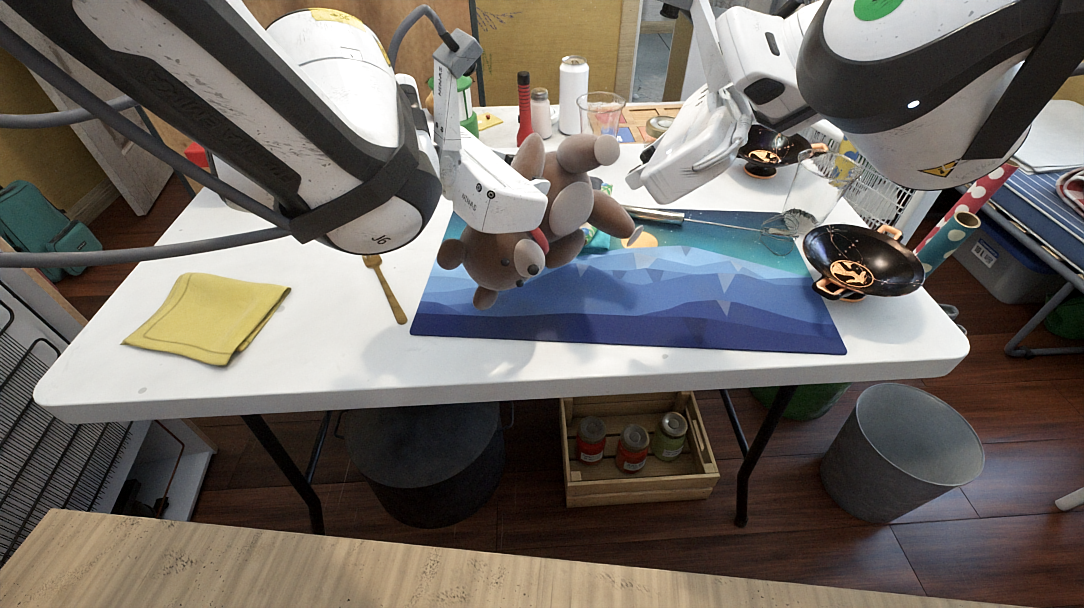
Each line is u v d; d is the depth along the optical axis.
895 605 0.427
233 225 0.830
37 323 0.889
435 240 0.800
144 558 0.455
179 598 0.431
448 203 0.878
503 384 0.600
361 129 0.286
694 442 1.260
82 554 0.457
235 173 0.357
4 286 0.819
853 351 0.630
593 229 0.765
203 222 0.837
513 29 2.349
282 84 0.223
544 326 0.658
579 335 0.646
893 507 1.091
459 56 0.425
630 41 2.411
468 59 0.431
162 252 0.255
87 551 0.459
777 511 1.201
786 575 1.098
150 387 0.591
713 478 1.119
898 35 0.236
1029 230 1.436
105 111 0.207
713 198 0.888
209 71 0.205
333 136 0.256
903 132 0.274
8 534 0.787
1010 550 1.136
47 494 0.862
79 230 1.796
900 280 0.662
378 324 0.665
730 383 0.631
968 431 1.062
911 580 1.091
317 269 0.748
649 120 0.889
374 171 0.287
